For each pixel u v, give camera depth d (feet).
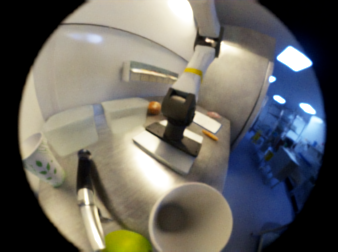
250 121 2.118
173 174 0.607
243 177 3.533
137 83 1.500
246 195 2.474
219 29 0.392
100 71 0.824
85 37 0.315
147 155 0.713
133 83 1.429
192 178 0.600
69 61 0.352
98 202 0.261
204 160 0.798
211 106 2.877
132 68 1.052
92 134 0.702
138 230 0.214
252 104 1.922
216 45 0.528
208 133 1.240
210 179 0.607
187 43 1.771
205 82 2.698
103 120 0.976
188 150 0.758
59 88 0.405
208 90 2.742
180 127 0.733
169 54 1.631
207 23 0.317
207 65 0.639
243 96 2.046
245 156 5.387
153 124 1.017
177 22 1.068
